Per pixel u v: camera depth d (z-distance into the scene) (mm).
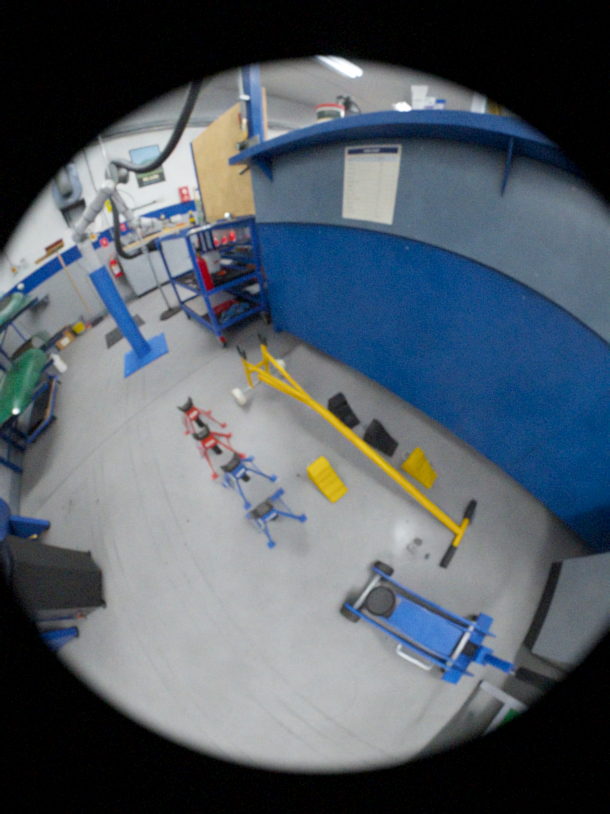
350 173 447
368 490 883
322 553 731
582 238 177
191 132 1271
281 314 1322
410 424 1083
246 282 1891
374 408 1144
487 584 593
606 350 268
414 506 833
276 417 1107
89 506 735
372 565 698
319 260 835
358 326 958
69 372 1472
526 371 516
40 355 896
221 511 815
